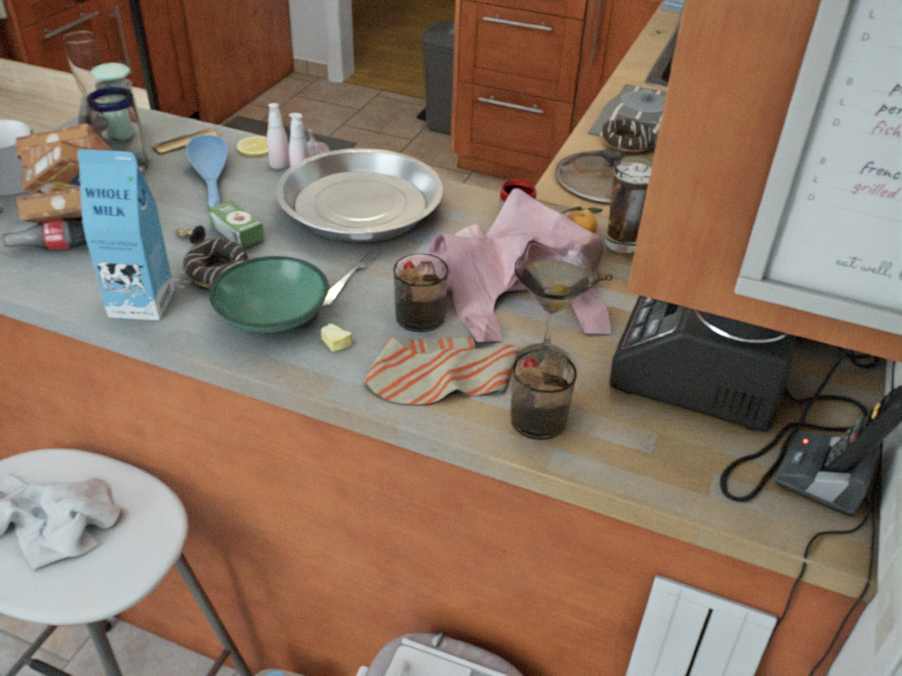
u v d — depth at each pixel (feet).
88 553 4.447
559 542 3.960
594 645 4.321
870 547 3.451
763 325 2.380
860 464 3.491
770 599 3.643
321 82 13.940
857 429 3.458
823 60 1.877
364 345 4.302
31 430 5.275
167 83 11.469
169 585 5.788
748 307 2.366
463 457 3.822
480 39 10.425
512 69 10.490
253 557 5.131
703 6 1.961
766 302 2.336
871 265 2.131
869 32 1.835
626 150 5.887
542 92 10.490
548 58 10.235
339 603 5.055
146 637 6.359
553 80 10.370
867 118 1.937
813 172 2.053
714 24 1.975
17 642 6.296
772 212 2.122
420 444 3.884
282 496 4.627
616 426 3.925
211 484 4.834
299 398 4.027
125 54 10.394
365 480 4.256
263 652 5.830
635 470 3.725
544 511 3.874
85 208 4.036
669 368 3.863
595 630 4.245
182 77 11.685
